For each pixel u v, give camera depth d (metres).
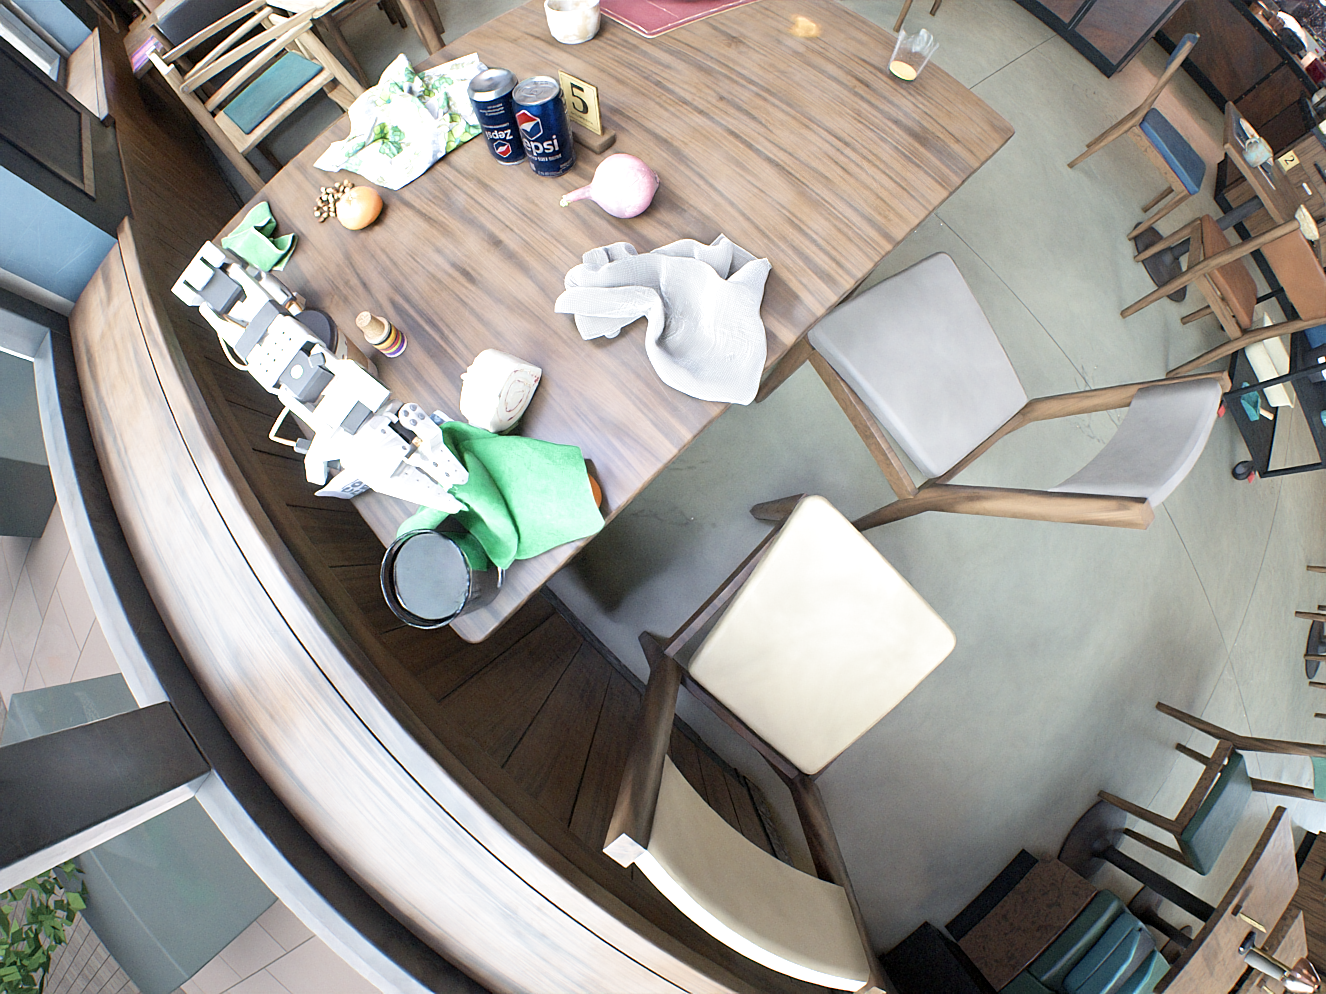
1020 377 1.268
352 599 0.443
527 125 0.421
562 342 0.488
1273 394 1.049
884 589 0.745
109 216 0.378
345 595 0.430
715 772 0.984
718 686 0.729
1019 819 1.106
